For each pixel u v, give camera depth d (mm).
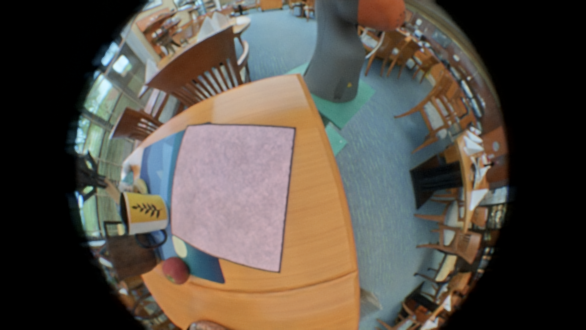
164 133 227
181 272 120
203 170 201
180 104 693
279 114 230
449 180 515
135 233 73
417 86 1406
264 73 1261
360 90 420
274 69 1277
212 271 161
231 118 229
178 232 173
